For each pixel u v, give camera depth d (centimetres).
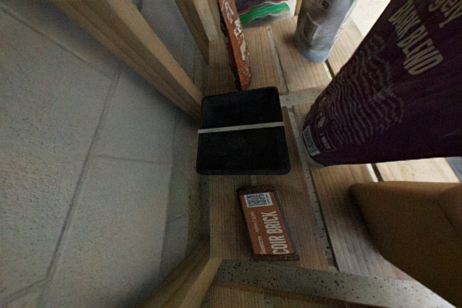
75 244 18.4
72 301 17.4
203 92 74.2
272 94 38.5
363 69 17.3
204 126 39.6
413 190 19.0
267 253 28.3
